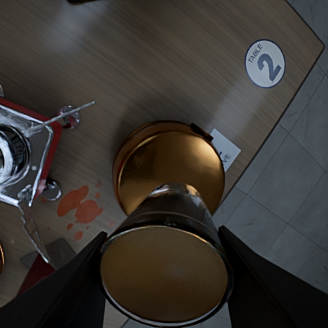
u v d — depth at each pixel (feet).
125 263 0.258
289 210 4.221
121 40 0.748
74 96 0.773
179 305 0.268
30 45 0.697
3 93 0.716
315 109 3.722
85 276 0.239
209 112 0.873
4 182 0.591
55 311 0.171
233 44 0.814
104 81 0.777
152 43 0.768
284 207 4.174
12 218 0.850
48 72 0.734
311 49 0.870
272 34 0.826
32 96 0.745
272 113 0.919
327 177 4.190
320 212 4.414
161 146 0.709
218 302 0.259
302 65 0.883
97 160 0.850
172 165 0.732
